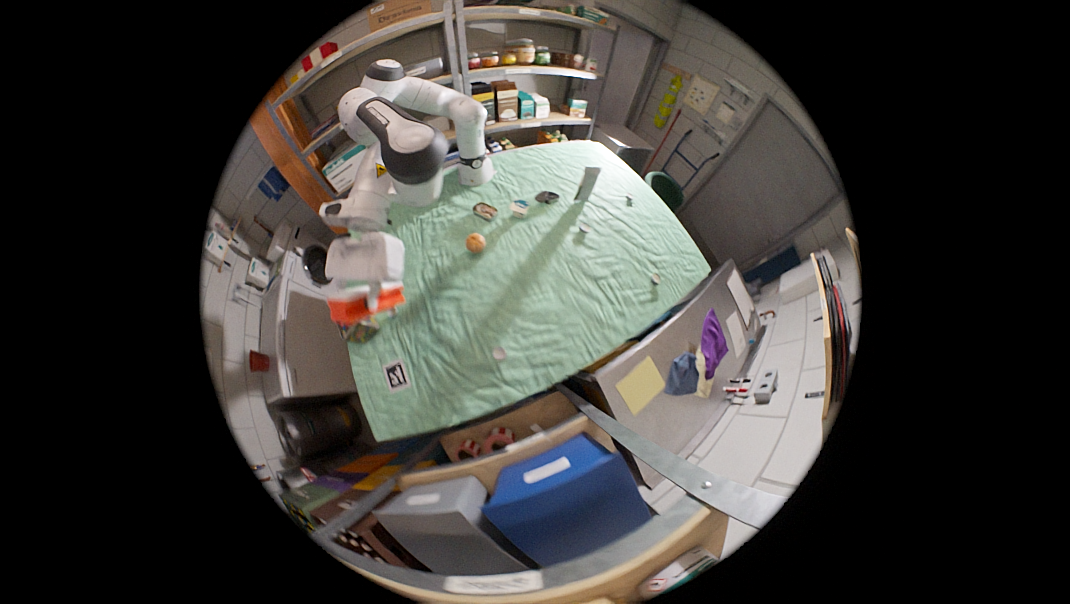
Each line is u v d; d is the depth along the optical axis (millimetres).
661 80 826
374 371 454
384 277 216
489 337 524
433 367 482
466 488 268
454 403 451
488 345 516
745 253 1120
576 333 540
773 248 734
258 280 423
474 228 649
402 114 155
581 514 184
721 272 662
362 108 126
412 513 153
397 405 427
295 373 496
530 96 796
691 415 438
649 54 608
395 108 150
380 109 140
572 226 673
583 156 866
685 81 623
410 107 325
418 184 219
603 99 1572
